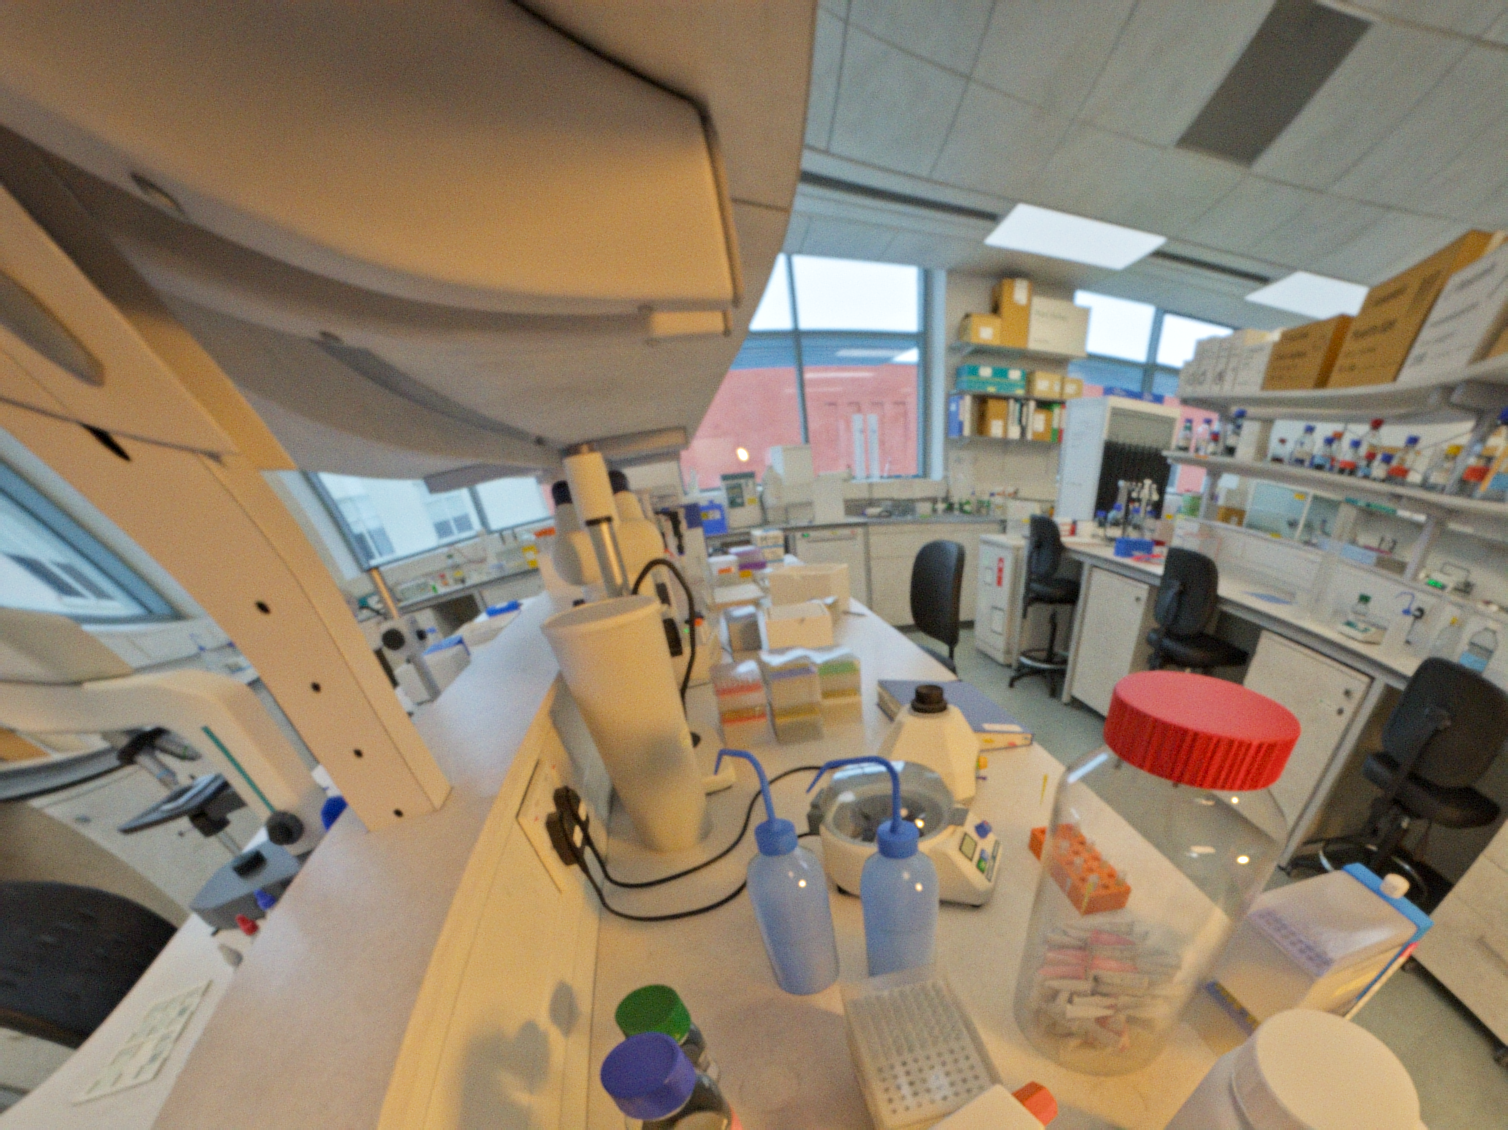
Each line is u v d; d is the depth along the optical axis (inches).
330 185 5.61
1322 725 72.67
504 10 5.37
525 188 5.81
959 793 28.76
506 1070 13.57
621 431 33.93
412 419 14.18
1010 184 79.56
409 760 12.46
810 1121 17.67
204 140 5.45
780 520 155.27
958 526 152.03
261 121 5.43
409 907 10.80
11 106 5.51
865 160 75.44
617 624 18.41
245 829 82.83
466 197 5.76
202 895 24.56
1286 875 87.34
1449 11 67.55
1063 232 91.32
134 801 61.48
